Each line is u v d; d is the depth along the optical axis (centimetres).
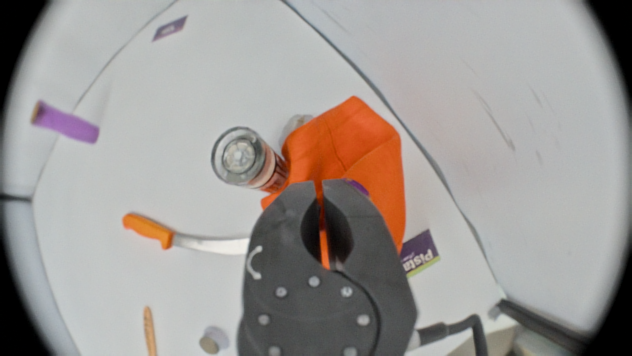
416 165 30.7
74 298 31.1
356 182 19.8
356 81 33.1
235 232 31.1
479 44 12.0
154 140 34.3
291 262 8.7
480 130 18.2
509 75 11.3
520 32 8.0
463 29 12.2
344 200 12.3
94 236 32.9
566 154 8.9
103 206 33.6
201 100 34.5
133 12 34.1
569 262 10.7
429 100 22.8
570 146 8.3
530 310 19.3
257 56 35.0
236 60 35.2
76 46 27.0
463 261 28.2
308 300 7.3
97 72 38.9
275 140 32.6
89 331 29.4
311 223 12.8
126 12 32.3
